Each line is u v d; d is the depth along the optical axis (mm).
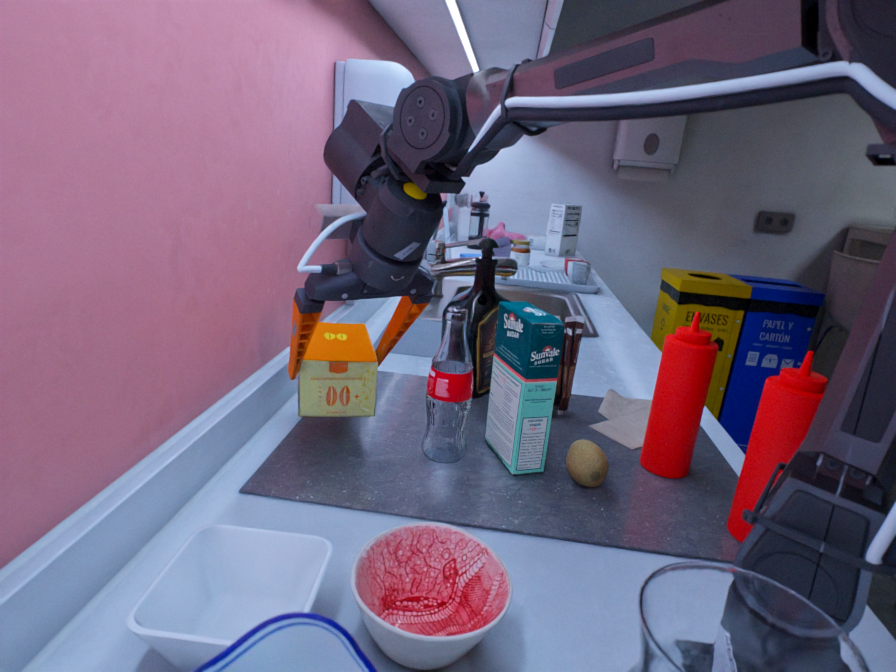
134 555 449
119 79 397
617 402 828
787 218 2640
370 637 397
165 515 488
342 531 508
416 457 641
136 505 445
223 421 577
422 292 562
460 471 620
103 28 376
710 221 2702
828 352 2811
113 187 404
